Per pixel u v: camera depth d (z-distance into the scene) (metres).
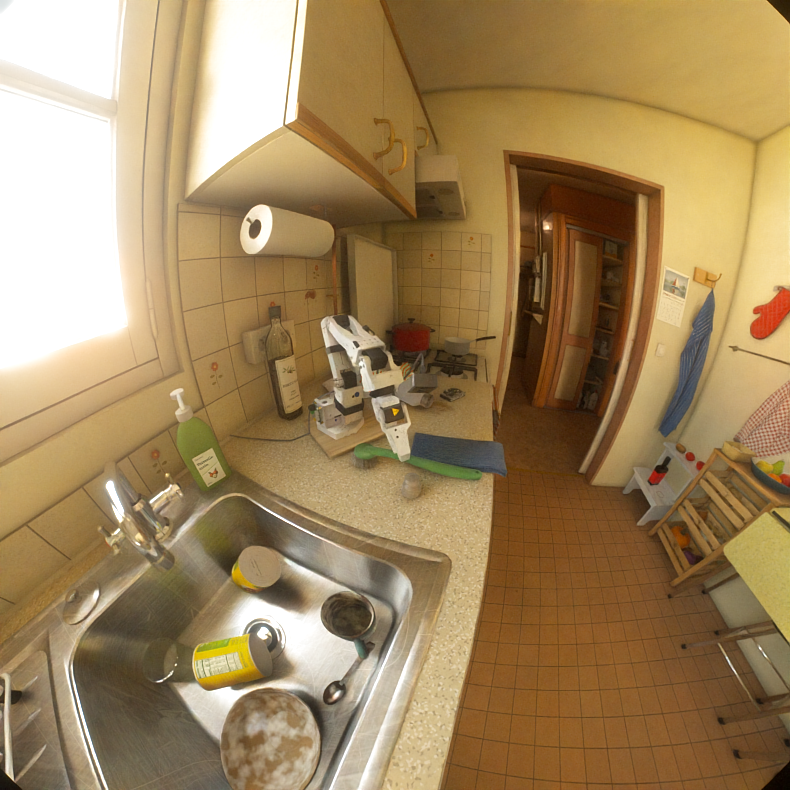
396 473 0.424
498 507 1.290
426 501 0.361
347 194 0.428
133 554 0.164
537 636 0.519
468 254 1.063
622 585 0.567
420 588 0.221
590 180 0.684
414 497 0.366
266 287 0.534
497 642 0.545
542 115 0.507
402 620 0.183
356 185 0.380
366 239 0.865
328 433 0.512
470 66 0.395
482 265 1.063
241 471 0.399
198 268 0.331
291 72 0.103
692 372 0.634
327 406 0.489
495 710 0.284
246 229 0.349
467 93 0.566
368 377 0.356
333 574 0.339
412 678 0.115
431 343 1.352
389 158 0.390
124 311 0.223
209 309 0.389
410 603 0.202
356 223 0.699
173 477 0.334
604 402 2.099
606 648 0.345
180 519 0.257
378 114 0.283
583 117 0.418
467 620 0.175
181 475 0.351
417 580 0.232
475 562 0.250
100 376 0.197
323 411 0.481
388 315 1.267
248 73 0.102
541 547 0.961
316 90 0.137
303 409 0.640
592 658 0.337
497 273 1.059
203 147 0.179
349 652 0.217
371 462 0.443
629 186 0.537
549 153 0.620
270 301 0.561
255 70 0.100
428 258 1.143
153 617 0.134
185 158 0.193
